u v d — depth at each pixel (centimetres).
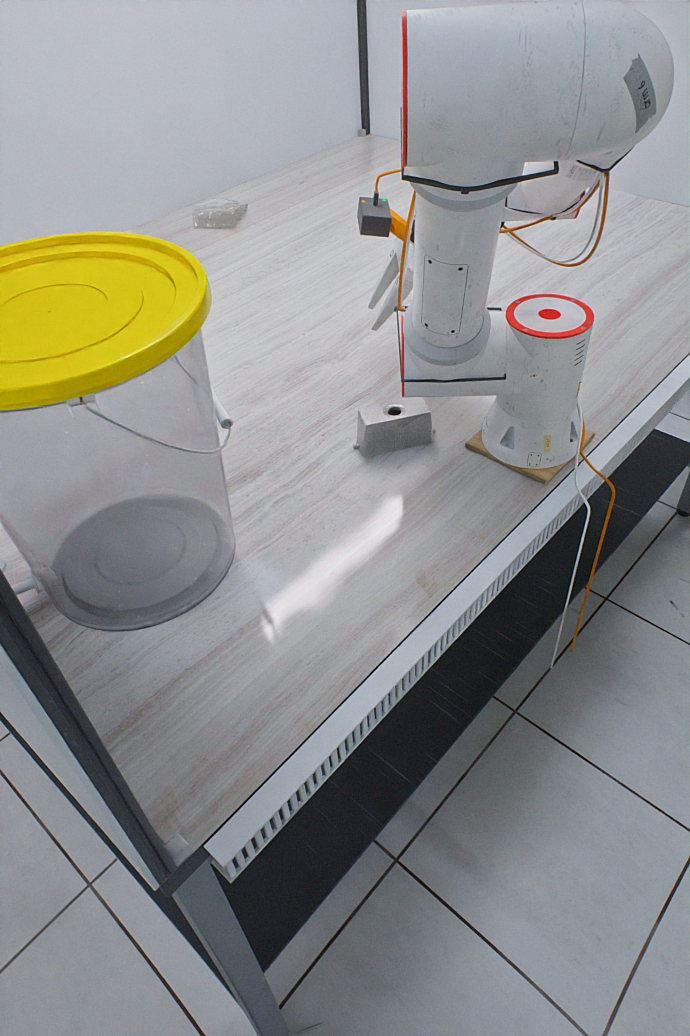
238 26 177.8
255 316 145.3
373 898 145.4
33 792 164.8
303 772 75.4
